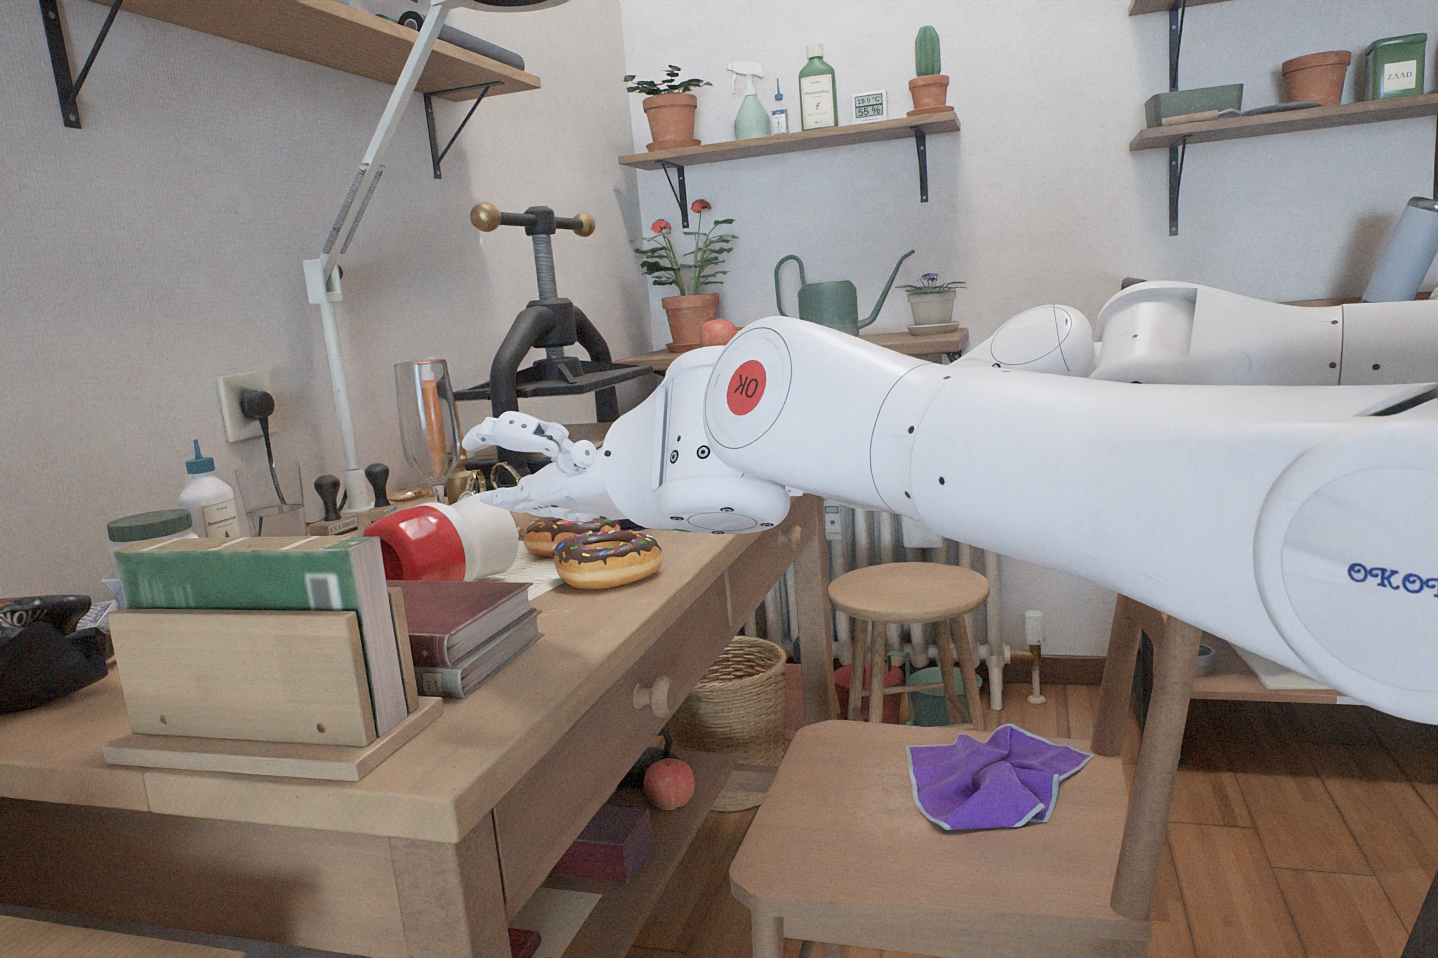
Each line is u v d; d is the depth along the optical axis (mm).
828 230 2404
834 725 1320
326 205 1398
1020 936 930
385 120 1217
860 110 2200
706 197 2475
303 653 586
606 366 1604
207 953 556
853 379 457
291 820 580
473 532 909
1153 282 683
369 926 638
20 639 713
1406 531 268
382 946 638
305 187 1359
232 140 1236
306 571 592
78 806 696
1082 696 2378
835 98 2261
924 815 1078
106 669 765
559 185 2098
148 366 1110
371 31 1251
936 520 428
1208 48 2093
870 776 1177
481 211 1339
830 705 1681
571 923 1346
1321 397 313
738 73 2304
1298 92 1960
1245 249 2150
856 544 2369
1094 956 913
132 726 638
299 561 592
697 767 1756
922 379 440
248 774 595
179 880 682
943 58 2249
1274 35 2054
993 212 2285
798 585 1651
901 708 2399
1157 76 2131
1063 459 365
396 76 1497
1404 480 265
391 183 1543
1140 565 343
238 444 1232
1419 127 2013
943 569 1984
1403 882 1600
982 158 2268
